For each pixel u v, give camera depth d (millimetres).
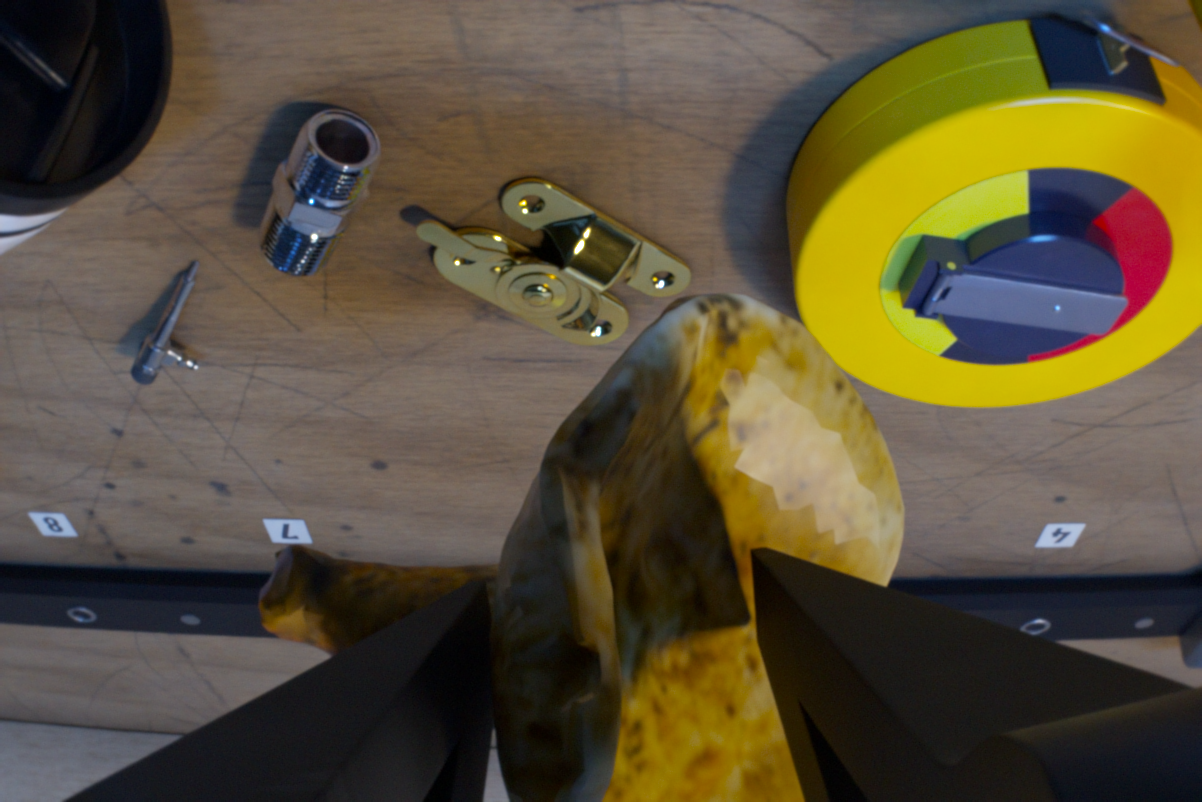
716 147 322
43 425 431
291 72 301
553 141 321
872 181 290
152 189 334
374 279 366
